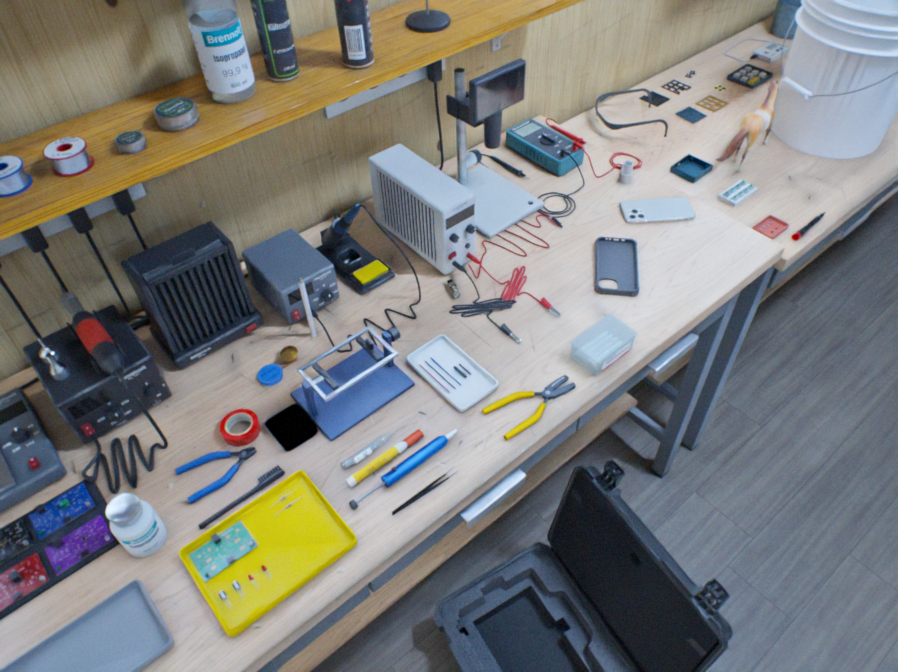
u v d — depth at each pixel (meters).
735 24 2.139
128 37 1.018
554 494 1.970
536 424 1.096
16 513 1.008
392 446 1.073
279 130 1.277
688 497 1.955
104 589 0.928
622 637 1.570
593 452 2.063
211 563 0.944
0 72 0.937
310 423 1.099
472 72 1.517
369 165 1.342
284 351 1.181
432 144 1.560
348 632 1.548
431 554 1.669
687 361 2.075
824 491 1.959
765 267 1.361
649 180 1.535
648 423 1.937
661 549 1.408
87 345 1.035
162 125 0.995
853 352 2.307
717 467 2.019
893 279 2.541
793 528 1.885
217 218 1.295
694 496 1.957
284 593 0.903
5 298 1.116
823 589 1.770
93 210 1.118
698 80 1.958
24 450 1.041
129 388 1.003
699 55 2.060
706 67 2.009
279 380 1.164
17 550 0.962
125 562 0.953
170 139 0.981
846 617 1.721
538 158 1.565
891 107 1.591
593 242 1.395
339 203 1.475
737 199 1.561
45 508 1.005
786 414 2.142
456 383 1.151
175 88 1.082
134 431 1.102
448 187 1.262
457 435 1.084
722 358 1.765
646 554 1.409
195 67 1.108
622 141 1.753
